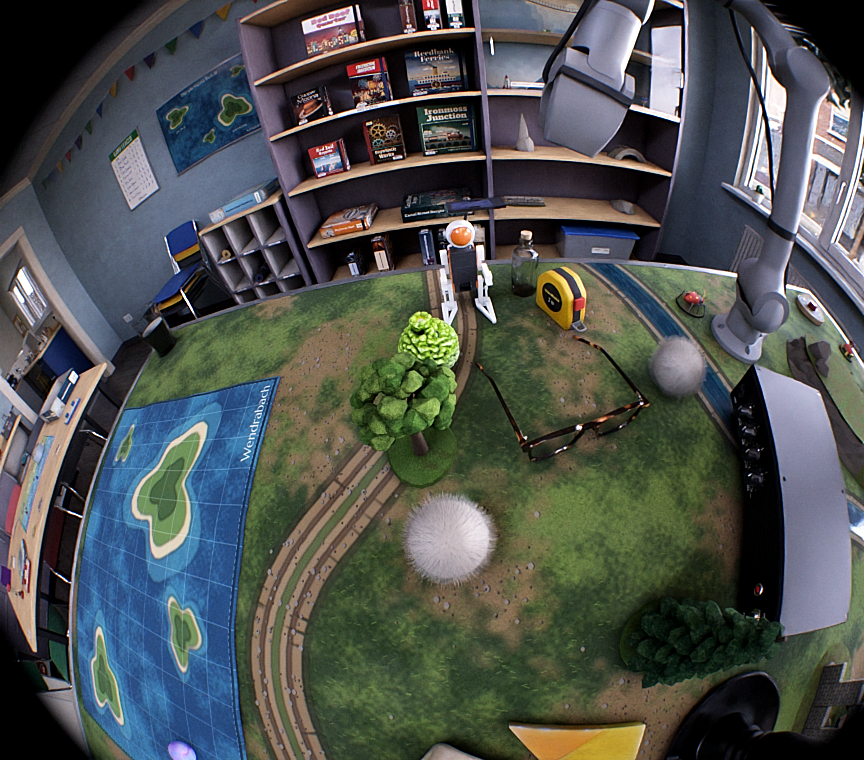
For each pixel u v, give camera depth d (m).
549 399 0.353
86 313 1.714
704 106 0.957
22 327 1.421
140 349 2.302
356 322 0.468
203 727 0.132
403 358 0.254
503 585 0.246
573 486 0.292
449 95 1.003
